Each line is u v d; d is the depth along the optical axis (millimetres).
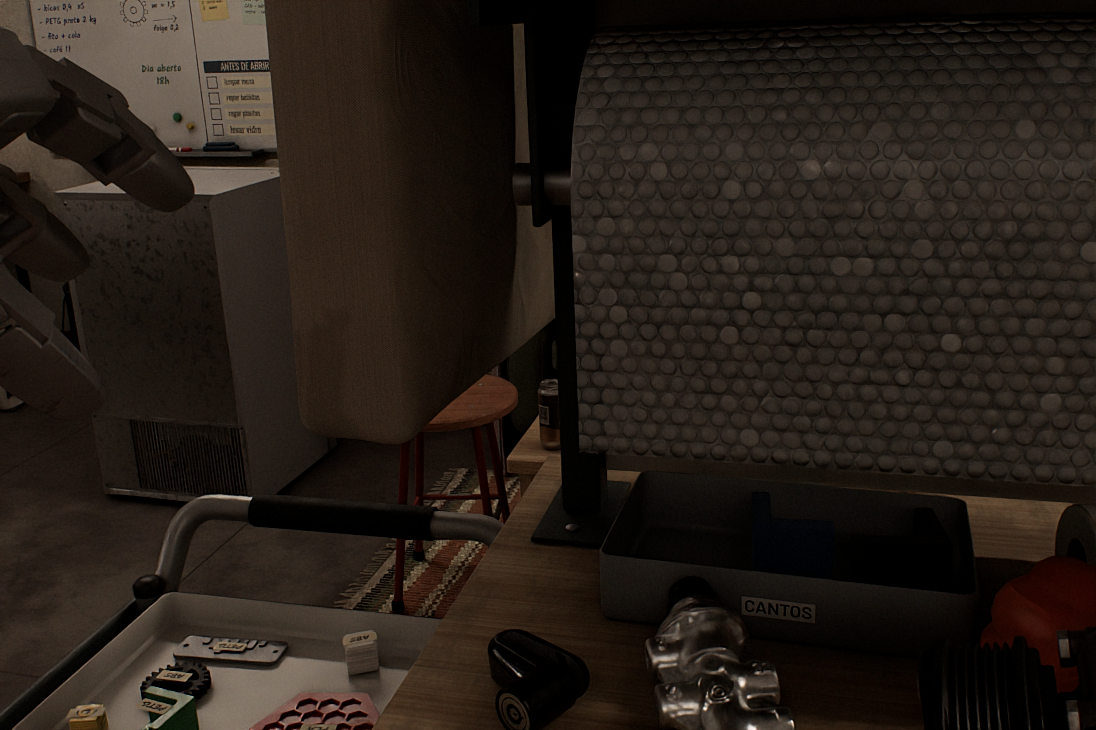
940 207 506
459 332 683
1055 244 502
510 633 624
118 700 833
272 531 2820
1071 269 506
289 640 905
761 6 696
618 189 542
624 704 596
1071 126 493
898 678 610
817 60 532
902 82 515
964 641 615
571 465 803
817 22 563
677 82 545
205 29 3781
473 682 621
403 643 889
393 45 589
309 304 637
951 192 504
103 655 853
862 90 519
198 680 840
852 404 544
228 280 2733
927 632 619
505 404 2308
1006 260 505
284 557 2683
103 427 2977
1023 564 726
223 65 3804
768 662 576
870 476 771
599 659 638
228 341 2777
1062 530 675
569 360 778
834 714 582
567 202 631
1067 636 429
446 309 664
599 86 552
